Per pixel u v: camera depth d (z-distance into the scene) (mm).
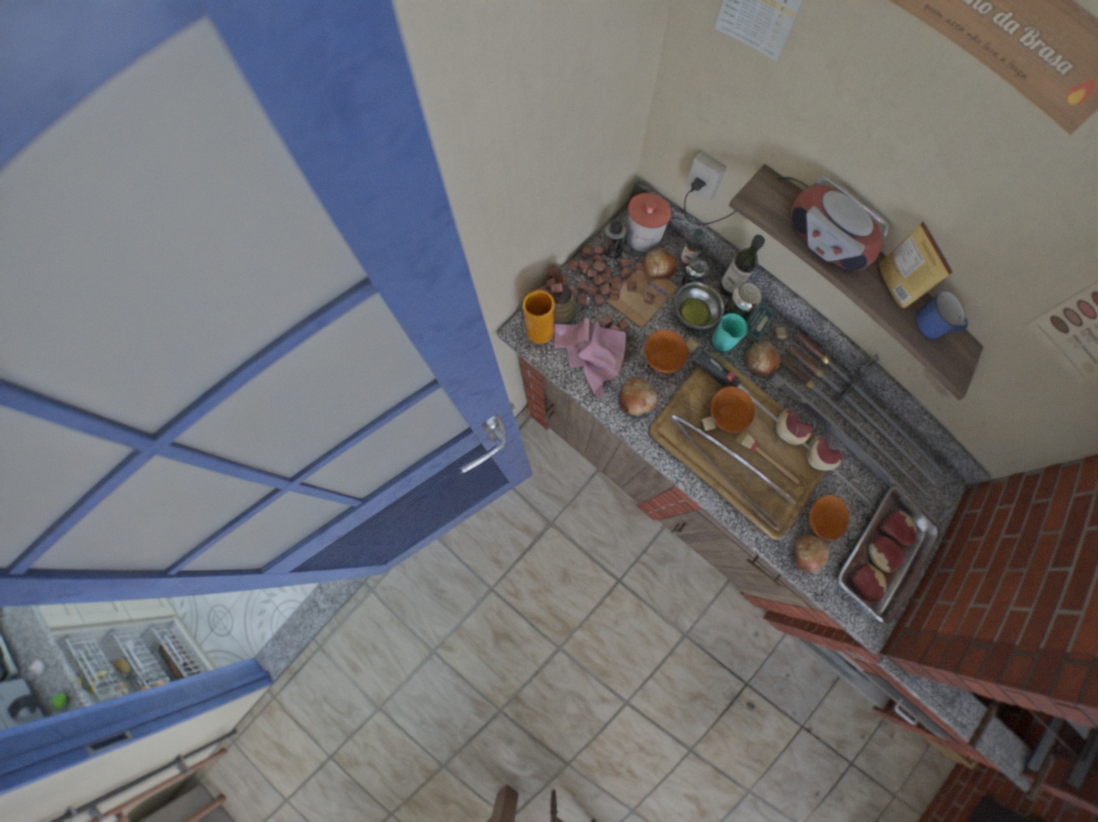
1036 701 575
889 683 1256
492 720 1809
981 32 443
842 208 835
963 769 1566
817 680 1818
